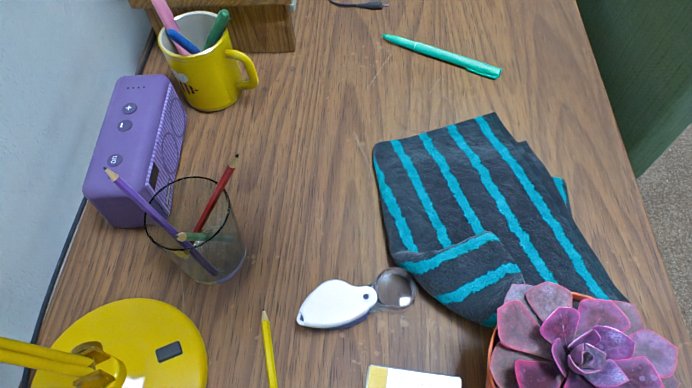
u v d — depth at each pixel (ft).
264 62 2.224
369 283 1.626
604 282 1.546
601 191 1.760
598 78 2.050
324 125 2.004
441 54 2.132
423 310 1.566
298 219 1.774
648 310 1.524
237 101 2.105
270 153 1.943
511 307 1.193
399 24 2.307
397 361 1.487
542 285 1.233
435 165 1.799
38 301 1.752
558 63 2.110
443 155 1.833
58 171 1.862
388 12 2.358
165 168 1.754
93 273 1.708
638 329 1.179
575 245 1.604
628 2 2.173
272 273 1.667
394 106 2.036
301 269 1.668
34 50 1.736
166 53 1.835
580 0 2.575
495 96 2.031
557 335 1.139
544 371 1.115
